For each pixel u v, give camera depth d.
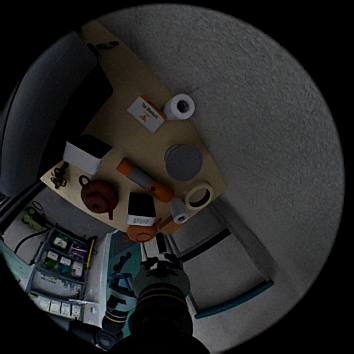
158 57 0.110
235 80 0.066
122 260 0.253
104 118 0.190
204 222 0.716
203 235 0.657
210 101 0.125
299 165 0.061
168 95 0.195
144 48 0.104
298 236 0.099
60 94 0.057
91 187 0.217
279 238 0.177
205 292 0.402
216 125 0.163
